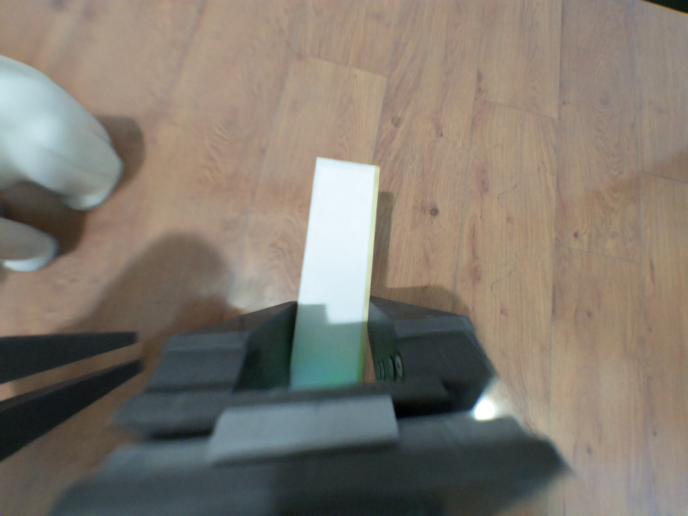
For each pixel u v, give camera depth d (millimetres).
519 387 216
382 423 54
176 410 57
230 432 54
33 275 189
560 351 225
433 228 231
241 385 69
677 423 226
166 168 213
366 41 258
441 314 86
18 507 165
